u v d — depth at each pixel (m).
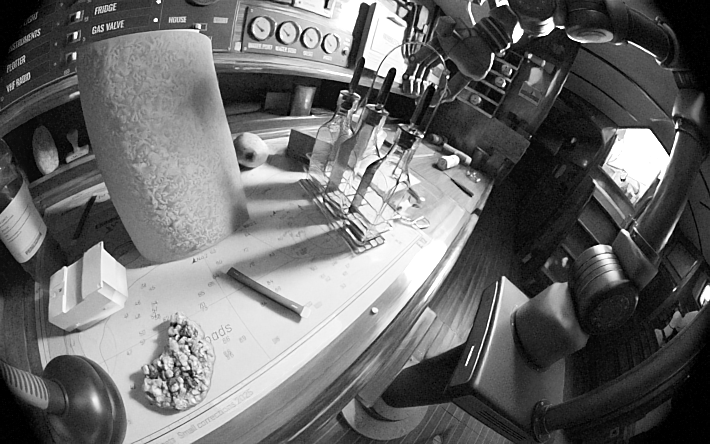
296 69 0.381
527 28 0.164
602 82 0.622
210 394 0.128
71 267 0.100
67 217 0.154
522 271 1.884
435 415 0.768
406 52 0.532
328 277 0.264
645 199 0.816
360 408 0.715
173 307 0.170
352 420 0.667
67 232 0.143
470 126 0.925
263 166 0.391
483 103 0.770
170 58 0.103
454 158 0.721
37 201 0.122
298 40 0.344
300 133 0.400
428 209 0.464
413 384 0.557
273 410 0.138
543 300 0.294
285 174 0.393
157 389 0.101
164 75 0.106
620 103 0.609
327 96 0.800
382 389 0.192
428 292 0.259
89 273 0.102
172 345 0.132
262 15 0.258
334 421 0.679
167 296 0.174
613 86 0.539
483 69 0.234
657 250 0.096
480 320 0.374
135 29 0.132
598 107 0.987
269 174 0.379
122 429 0.055
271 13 0.268
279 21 0.290
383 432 0.645
